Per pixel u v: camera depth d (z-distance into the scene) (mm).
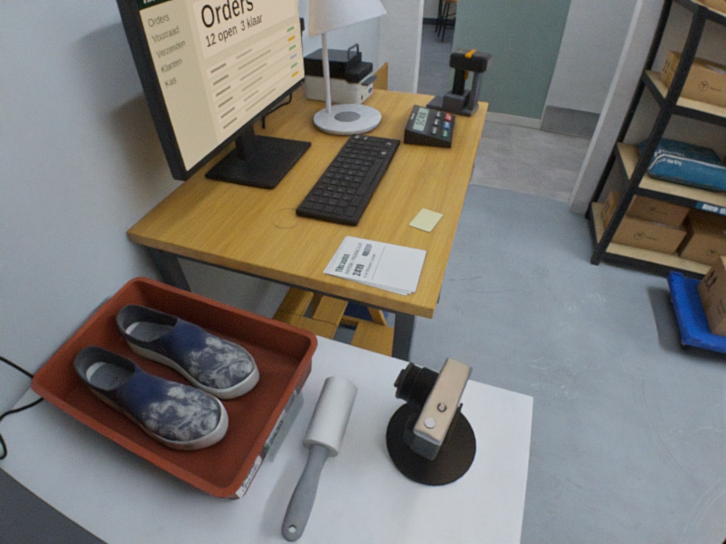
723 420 1313
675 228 1761
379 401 608
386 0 1880
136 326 690
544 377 1507
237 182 881
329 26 855
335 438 525
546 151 2812
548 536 1107
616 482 1204
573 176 2562
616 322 1684
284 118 1138
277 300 1559
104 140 679
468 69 1043
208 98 704
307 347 626
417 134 977
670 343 1587
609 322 1685
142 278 710
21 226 568
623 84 1746
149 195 818
